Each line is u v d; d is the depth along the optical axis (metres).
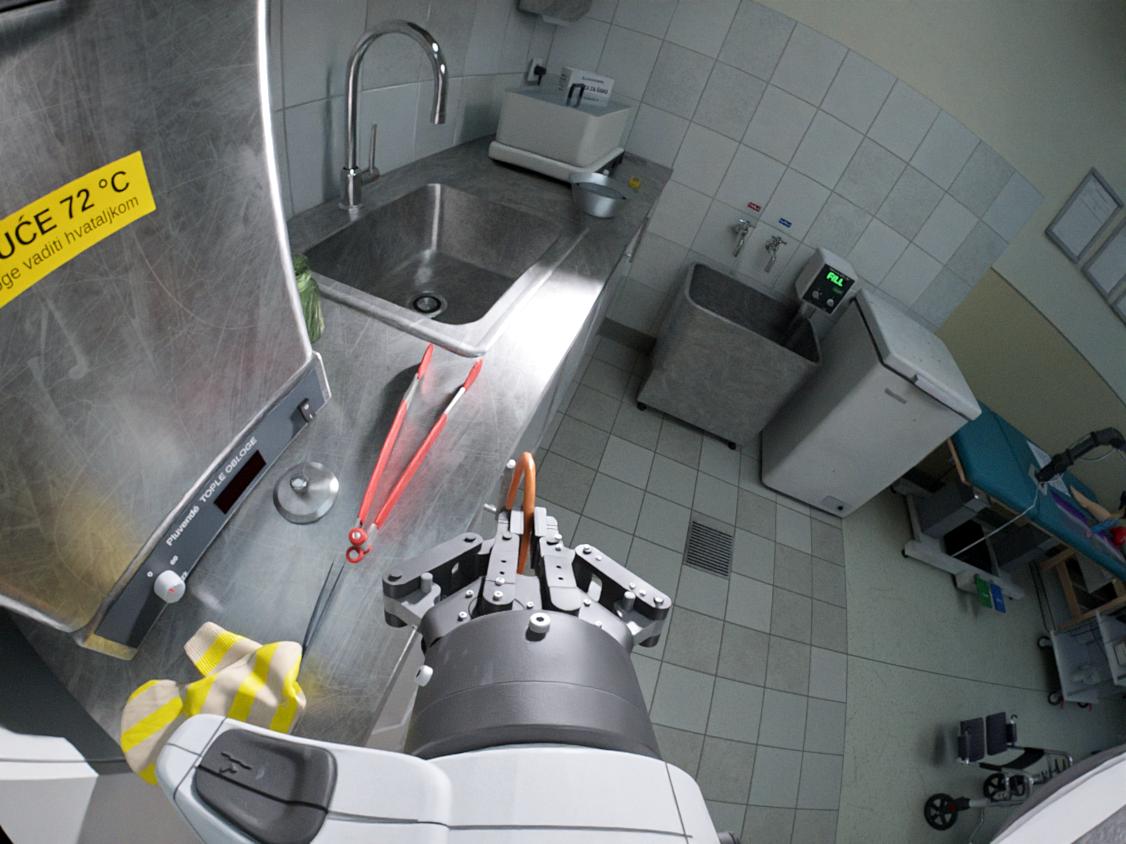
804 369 1.414
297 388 0.349
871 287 1.516
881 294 1.519
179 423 0.218
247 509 0.319
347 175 0.625
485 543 0.204
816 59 1.017
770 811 0.896
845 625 1.404
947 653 1.411
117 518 0.175
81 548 0.146
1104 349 1.181
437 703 0.088
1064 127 0.774
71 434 0.133
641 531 1.460
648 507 1.534
